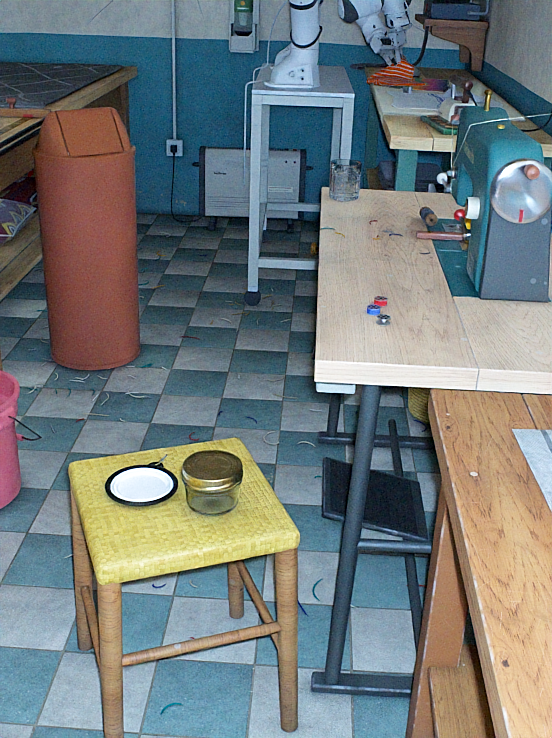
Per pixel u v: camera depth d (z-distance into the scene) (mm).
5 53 4557
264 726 1652
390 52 3407
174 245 4373
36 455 2515
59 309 2960
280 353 3225
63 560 2085
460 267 1798
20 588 1986
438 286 1687
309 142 4682
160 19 4449
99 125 2805
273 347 3272
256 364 3131
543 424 1193
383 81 3553
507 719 718
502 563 910
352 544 1575
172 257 4205
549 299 1644
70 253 2850
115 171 2782
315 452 2587
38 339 3265
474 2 4261
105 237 2847
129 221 2905
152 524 1455
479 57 3942
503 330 1495
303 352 3243
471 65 3960
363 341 1430
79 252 2845
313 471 2490
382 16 4388
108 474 1590
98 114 2814
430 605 1348
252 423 2735
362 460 1498
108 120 2825
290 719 1623
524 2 3173
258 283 3906
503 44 3529
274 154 4512
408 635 1891
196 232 4592
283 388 2966
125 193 2848
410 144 2601
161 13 4436
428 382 1362
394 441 2487
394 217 2133
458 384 1361
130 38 4497
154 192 4844
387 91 3404
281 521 1476
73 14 4458
